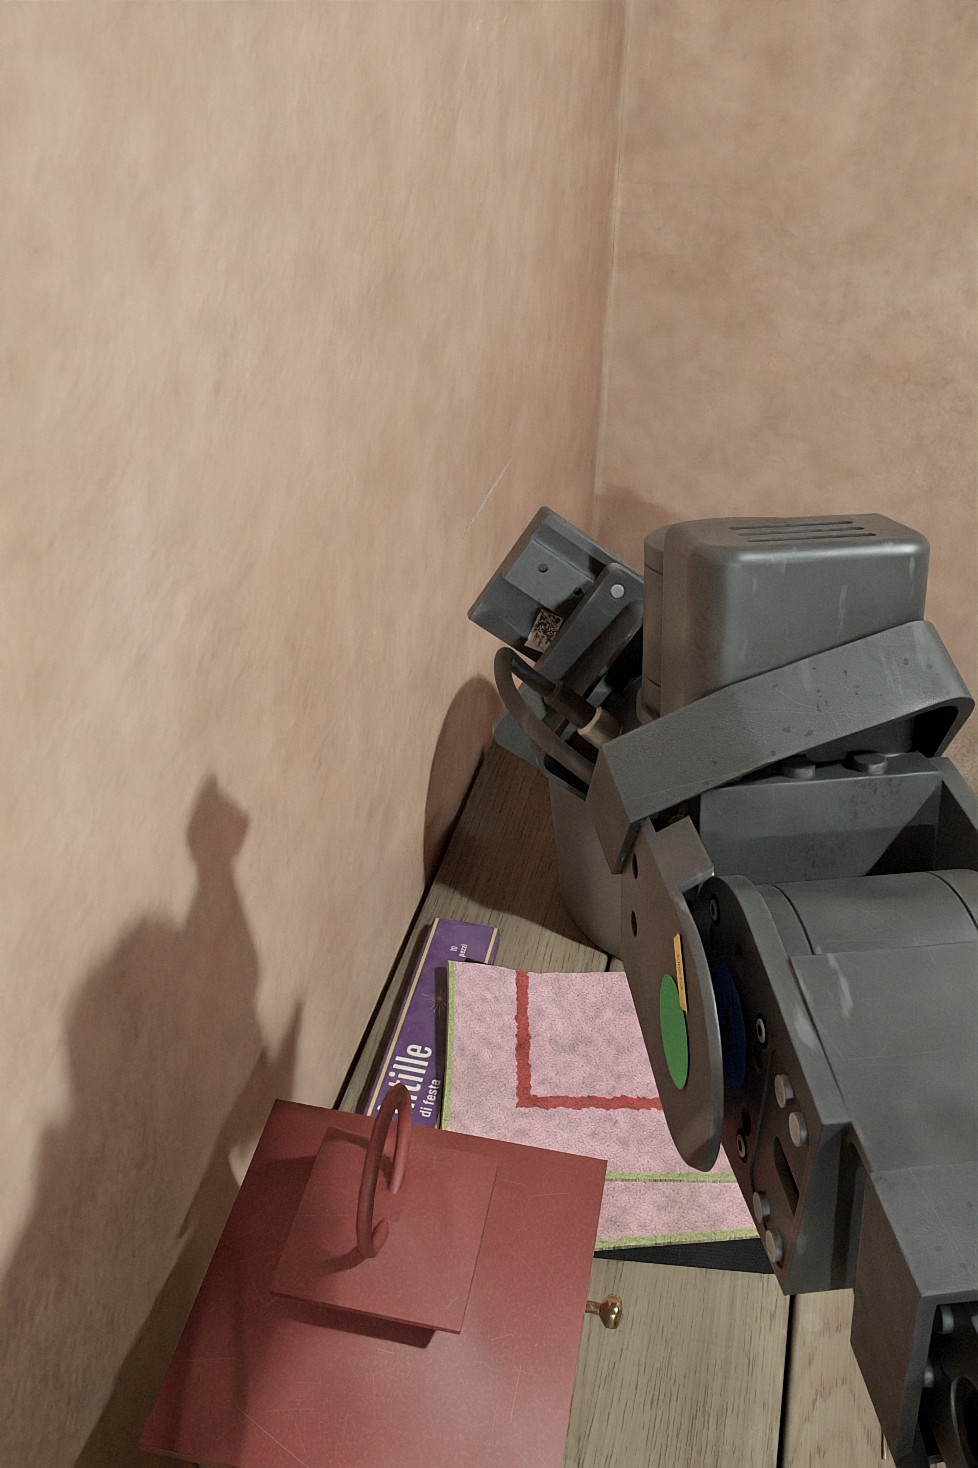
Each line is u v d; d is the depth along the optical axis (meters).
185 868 0.576
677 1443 0.699
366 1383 0.501
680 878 0.265
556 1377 0.519
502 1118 0.850
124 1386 0.606
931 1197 0.200
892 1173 0.203
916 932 0.250
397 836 0.935
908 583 0.285
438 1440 0.492
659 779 0.286
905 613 0.287
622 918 0.314
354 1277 0.498
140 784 0.519
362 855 0.854
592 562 0.423
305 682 0.690
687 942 0.250
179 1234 0.643
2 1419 0.493
